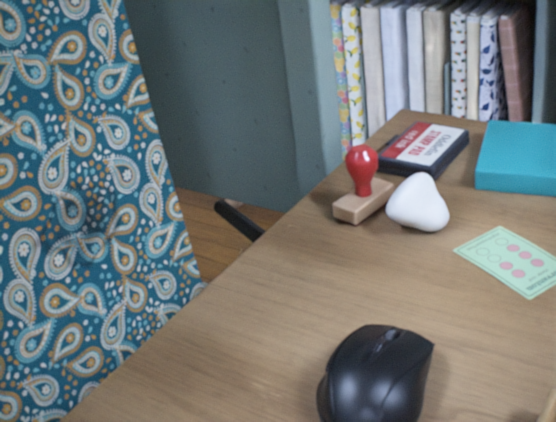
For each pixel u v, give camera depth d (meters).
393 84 2.189
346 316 0.553
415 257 0.609
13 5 0.523
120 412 0.487
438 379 0.484
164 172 0.695
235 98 0.833
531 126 0.751
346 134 2.393
